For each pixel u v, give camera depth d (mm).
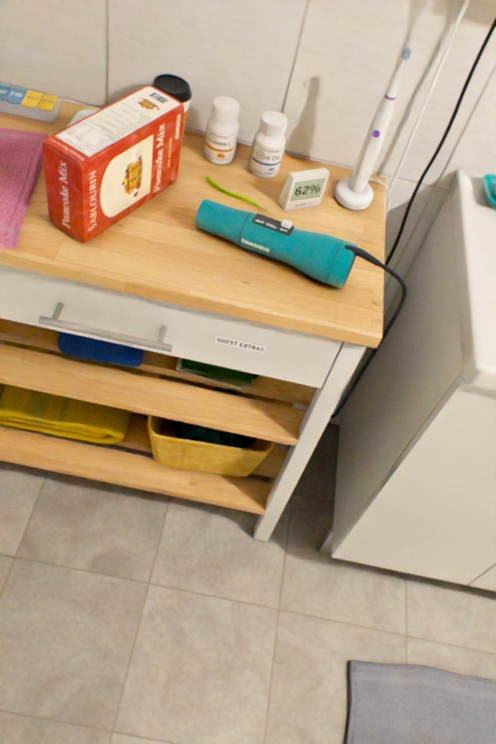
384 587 1561
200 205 972
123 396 1201
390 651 1473
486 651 1512
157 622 1424
